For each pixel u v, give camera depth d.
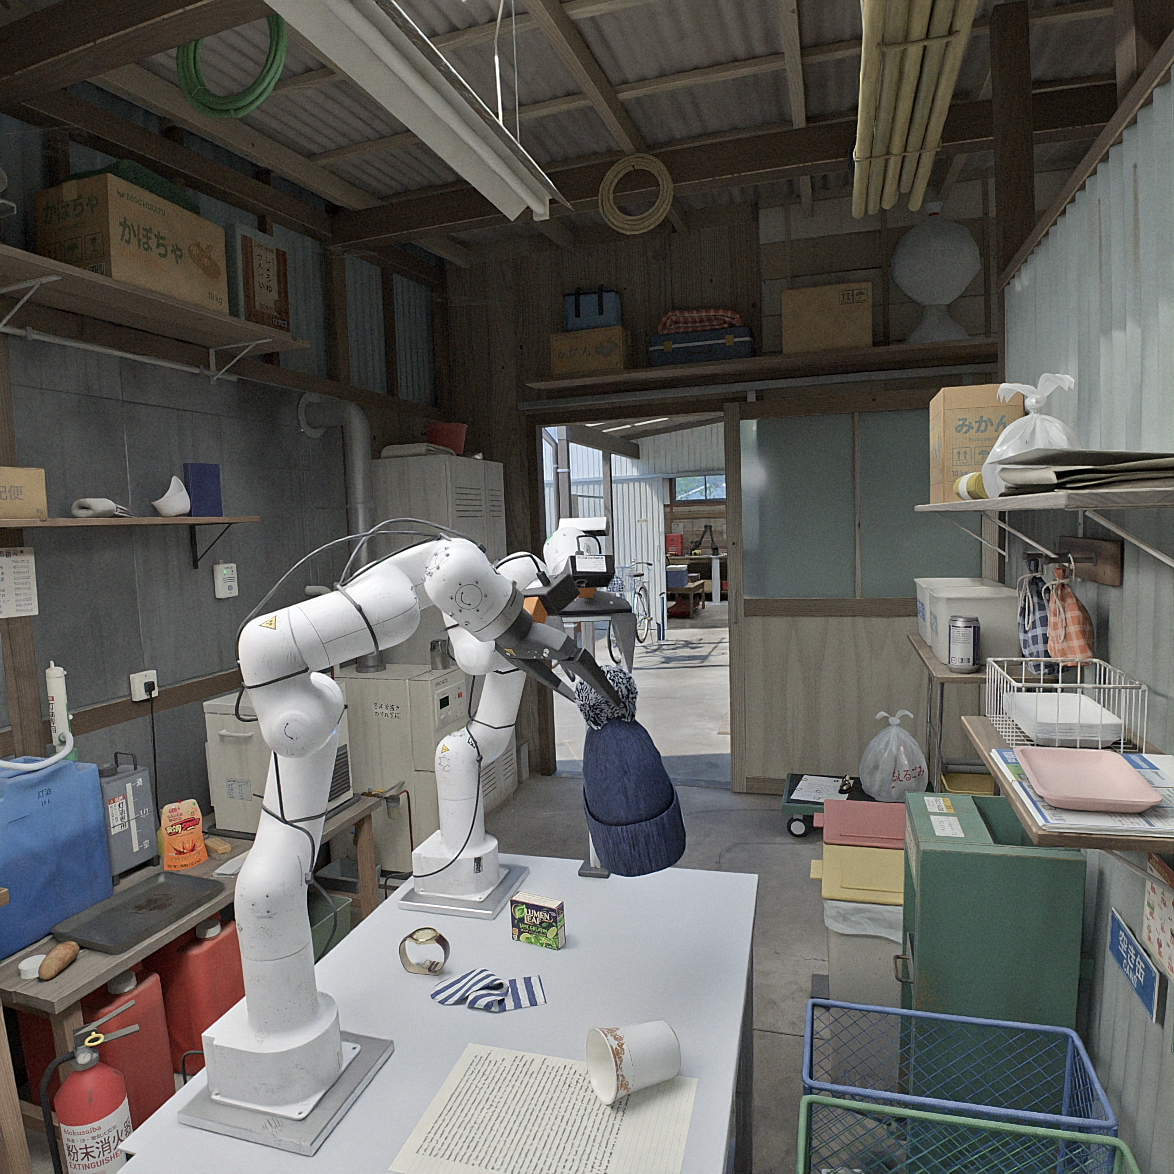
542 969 1.131
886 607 3.685
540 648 0.899
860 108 1.502
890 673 3.719
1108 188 1.247
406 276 4.031
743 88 2.634
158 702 2.419
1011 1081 1.344
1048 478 0.872
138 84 2.144
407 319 4.105
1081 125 2.398
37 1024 1.767
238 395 2.769
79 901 1.868
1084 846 0.800
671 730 5.277
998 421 1.723
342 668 3.267
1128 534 0.842
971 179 3.450
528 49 2.292
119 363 2.283
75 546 2.146
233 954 2.061
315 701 0.838
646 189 2.857
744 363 3.565
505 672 1.370
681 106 2.720
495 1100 0.864
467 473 3.510
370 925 1.280
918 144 1.644
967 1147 1.360
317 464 3.210
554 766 4.464
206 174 2.601
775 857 3.231
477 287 4.252
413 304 4.159
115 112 2.369
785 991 2.296
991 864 1.322
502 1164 0.771
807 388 3.771
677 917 1.268
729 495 3.863
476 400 4.320
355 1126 0.828
